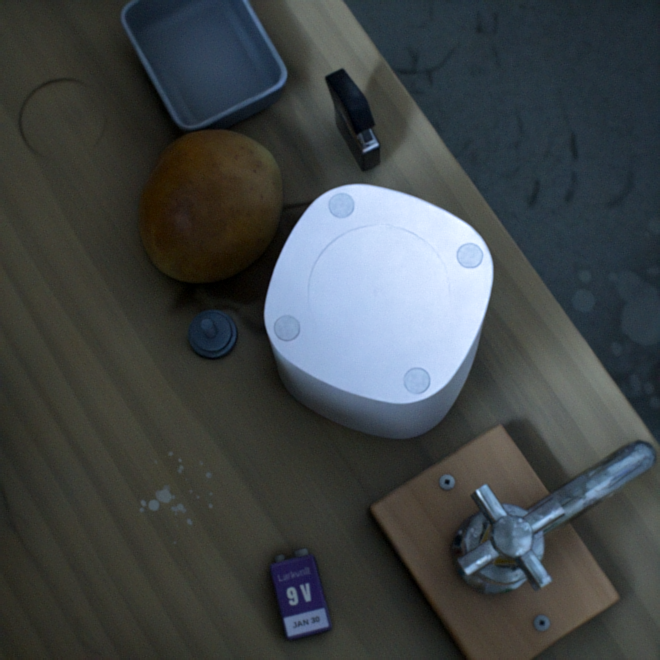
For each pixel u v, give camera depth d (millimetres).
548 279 1787
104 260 897
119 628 849
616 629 838
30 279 896
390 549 853
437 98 1842
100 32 929
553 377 871
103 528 862
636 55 1844
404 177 901
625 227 1797
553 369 872
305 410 872
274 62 891
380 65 917
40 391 881
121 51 926
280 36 924
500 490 828
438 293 745
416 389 734
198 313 888
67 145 914
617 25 1854
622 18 1856
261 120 913
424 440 866
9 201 907
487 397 870
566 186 1811
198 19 924
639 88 1835
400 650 840
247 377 878
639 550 847
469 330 739
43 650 848
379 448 866
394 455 865
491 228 892
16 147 915
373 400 737
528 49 1852
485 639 811
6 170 912
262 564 854
